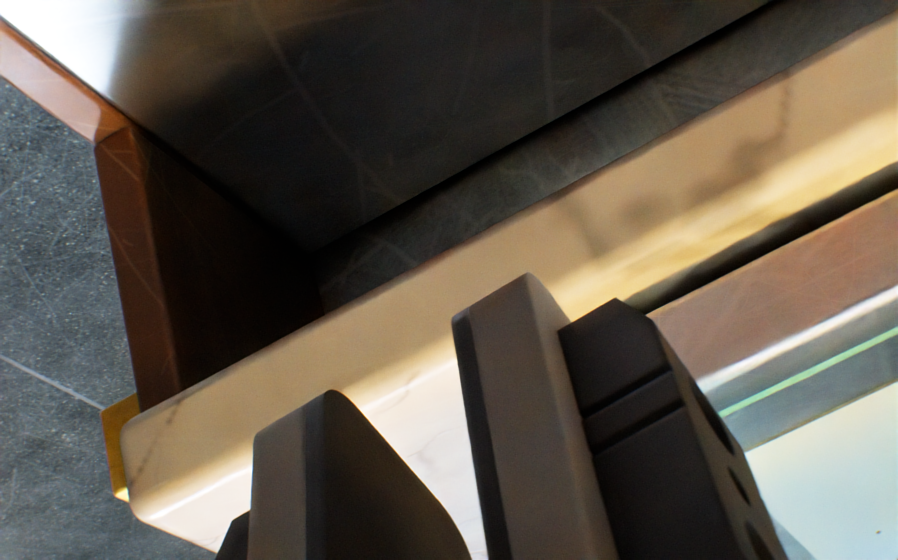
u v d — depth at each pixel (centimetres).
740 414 45.9
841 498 53.8
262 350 50.0
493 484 9.4
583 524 8.6
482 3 60.2
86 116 59.4
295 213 68.2
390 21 59.6
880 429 49.5
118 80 58.2
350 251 70.7
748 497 9.9
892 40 43.7
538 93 65.8
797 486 51.7
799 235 46.0
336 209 68.8
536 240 46.6
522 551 8.8
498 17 61.1
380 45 60.6
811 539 56.5
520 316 10.7
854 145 43.1
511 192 67.8
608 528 9.1
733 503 9.2
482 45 62.3
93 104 58.9
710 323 44.4
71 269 214.4
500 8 60.7
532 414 9.7
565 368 10.5
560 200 46.8
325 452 10.9
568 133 67.6
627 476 9.4
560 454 9.2
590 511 8.9
